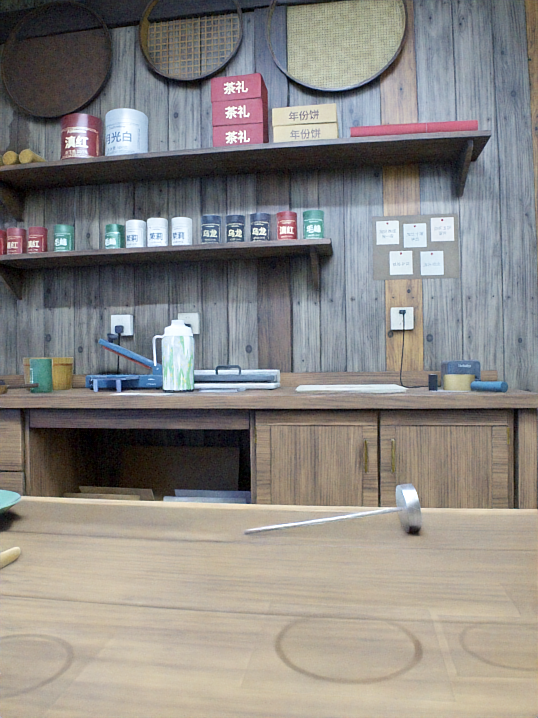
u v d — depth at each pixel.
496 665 0.283
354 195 2.304
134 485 2.368
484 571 0.416
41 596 0.382
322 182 2.324
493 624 0.330
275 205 2.331
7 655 0.298
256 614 0.355
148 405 1.773
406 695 0.260
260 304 2.337
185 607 0.366
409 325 2.232
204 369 2.394
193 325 2.367
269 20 2.327
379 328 2.284
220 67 2.339
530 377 2.192
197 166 2.268
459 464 1.660
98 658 0.298
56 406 1.821
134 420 1.836
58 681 0.274
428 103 2.261
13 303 2.535
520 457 1.628
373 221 2.289
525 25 2.204
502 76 2.216
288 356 2.317
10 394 1.949
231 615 0.352
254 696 0.262
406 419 1.681
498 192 2.216
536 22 2.196
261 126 2.136
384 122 2.287
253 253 2.258
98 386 2.258
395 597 0.374
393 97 2.282
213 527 0.544
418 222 2.262
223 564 0.442
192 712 0.249
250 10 2.369
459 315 2.237
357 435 1.707
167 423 1.819
